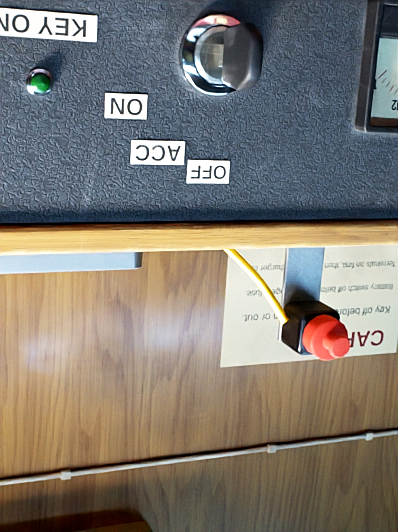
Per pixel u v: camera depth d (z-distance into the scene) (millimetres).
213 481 874
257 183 382
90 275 766
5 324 747
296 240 393
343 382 906
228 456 874
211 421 855
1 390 761
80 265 381
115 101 348
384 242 412
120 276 777
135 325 796
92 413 802
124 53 344
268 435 886
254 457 886
